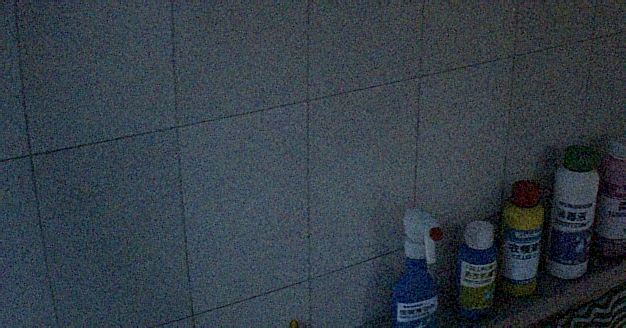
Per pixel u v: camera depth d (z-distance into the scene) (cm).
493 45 142.4
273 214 121.6
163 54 105.3
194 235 113.7
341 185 128.5
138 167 106.2
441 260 146.5
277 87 117.4
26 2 92.3
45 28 94.5
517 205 144.9
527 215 144.1
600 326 156.6
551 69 153.1
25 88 94.3
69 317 103.4
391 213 136.4
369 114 128.9
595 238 163.2
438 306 144.5
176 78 107.2
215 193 114.6
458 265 140.4
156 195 108.7
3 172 94.2
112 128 102.7
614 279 155.9
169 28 105.1
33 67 94.4
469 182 146.3
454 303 145.6
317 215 126.8
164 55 105.4
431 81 135.4
